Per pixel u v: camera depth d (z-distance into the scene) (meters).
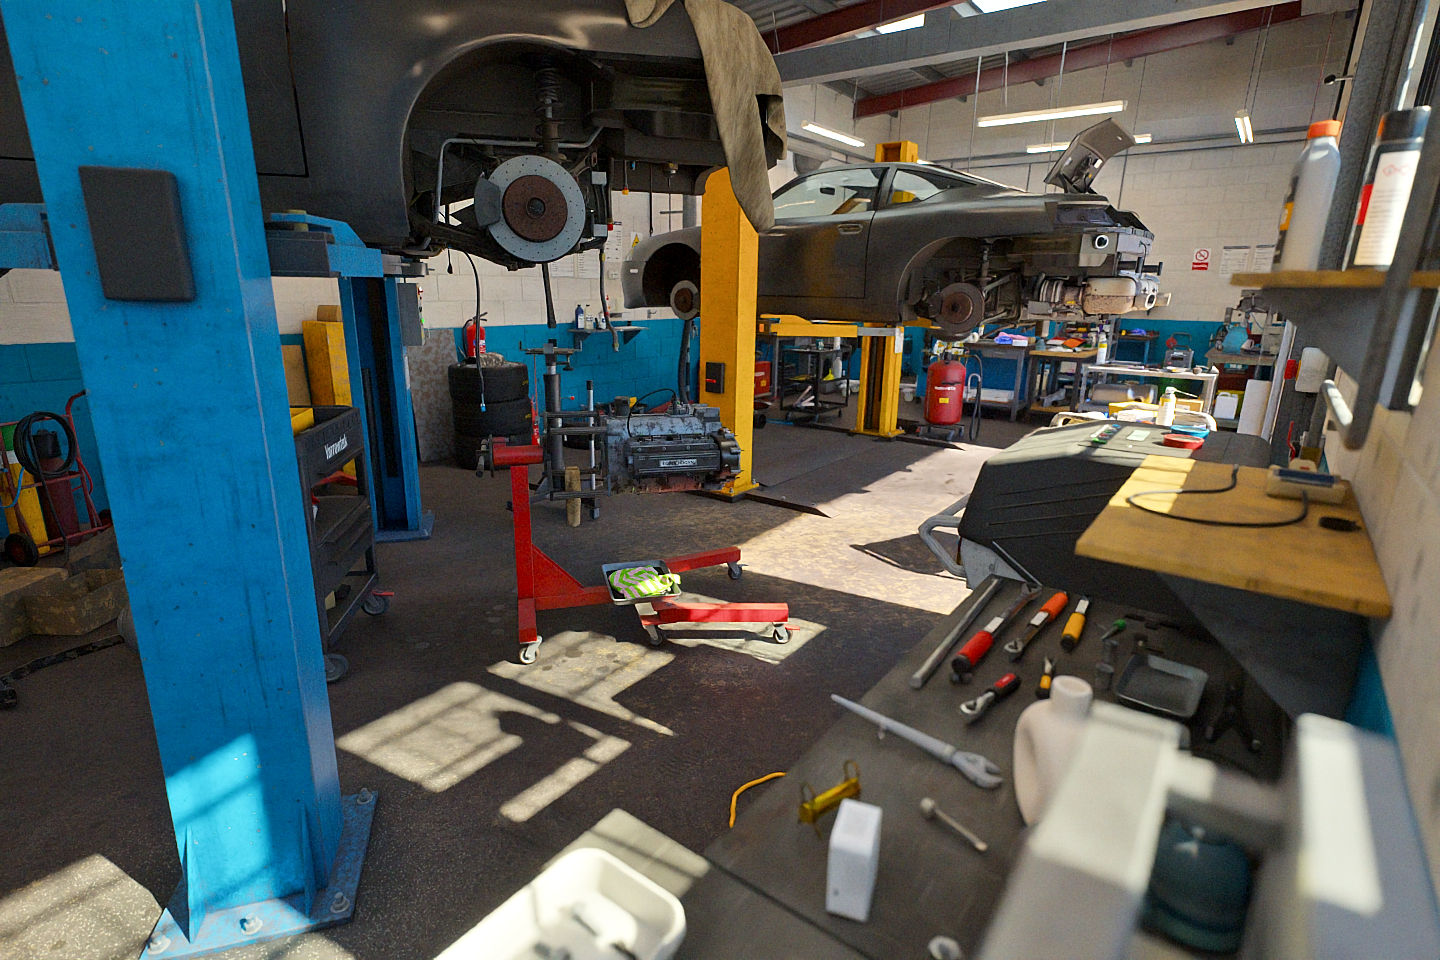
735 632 3.358
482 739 2.552
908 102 10.932
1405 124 1.172
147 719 2.646
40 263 1.674
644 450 2.886
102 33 1.358
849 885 0.830
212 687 1.697
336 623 2.918
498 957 0.728
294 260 1.752
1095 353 8.577
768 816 1.002
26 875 1.969
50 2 1.328
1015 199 4.515
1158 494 1.282
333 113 2.070
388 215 2.199
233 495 1.610
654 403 8.844
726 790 2.316
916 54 3.269
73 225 1.414
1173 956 0.461
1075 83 10.825
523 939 0.750
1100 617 1.628
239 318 1.530
